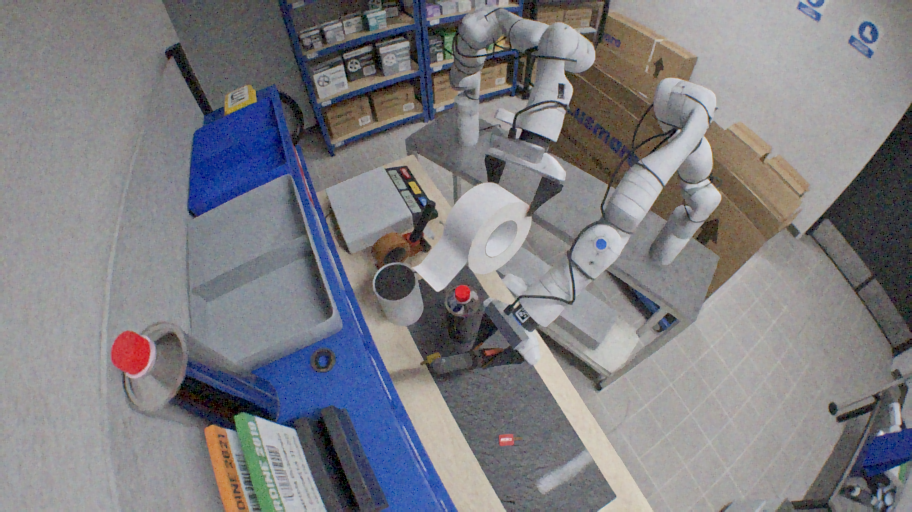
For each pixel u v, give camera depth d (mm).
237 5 1826
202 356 273
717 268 1399
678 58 2375
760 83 1976
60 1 232
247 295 490
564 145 2131
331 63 2214
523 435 819
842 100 1395
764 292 1952
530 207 621
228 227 566
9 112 165
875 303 1672
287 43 2247
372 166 2685
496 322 595
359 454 350
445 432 833
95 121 338
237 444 266
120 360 203
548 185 594
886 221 1448
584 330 1569
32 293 181
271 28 2092
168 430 275
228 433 262
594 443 795
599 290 2035
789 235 2216
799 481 1242
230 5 1798
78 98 296
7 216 163
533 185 1250
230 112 730
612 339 1639
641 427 1582
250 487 246
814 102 1615
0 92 149
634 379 1727
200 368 263
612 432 1584
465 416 852
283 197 590
